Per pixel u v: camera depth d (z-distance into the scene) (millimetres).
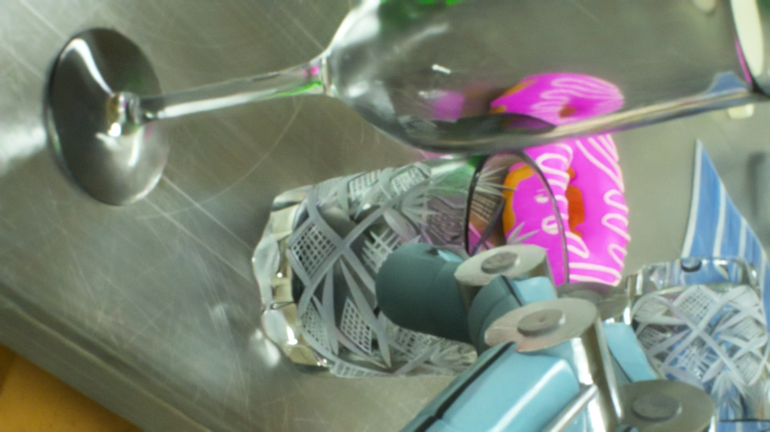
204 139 536
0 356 947
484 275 220
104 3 494
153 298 506
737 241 1026
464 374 190
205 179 535
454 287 226
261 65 569
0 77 451
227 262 543
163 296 511
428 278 231
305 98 593
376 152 636
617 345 237
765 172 1101
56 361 503
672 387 221
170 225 517
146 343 501
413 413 646
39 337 485
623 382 224
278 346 566
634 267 869
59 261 468
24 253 455
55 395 970
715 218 989
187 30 532
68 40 478
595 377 195
